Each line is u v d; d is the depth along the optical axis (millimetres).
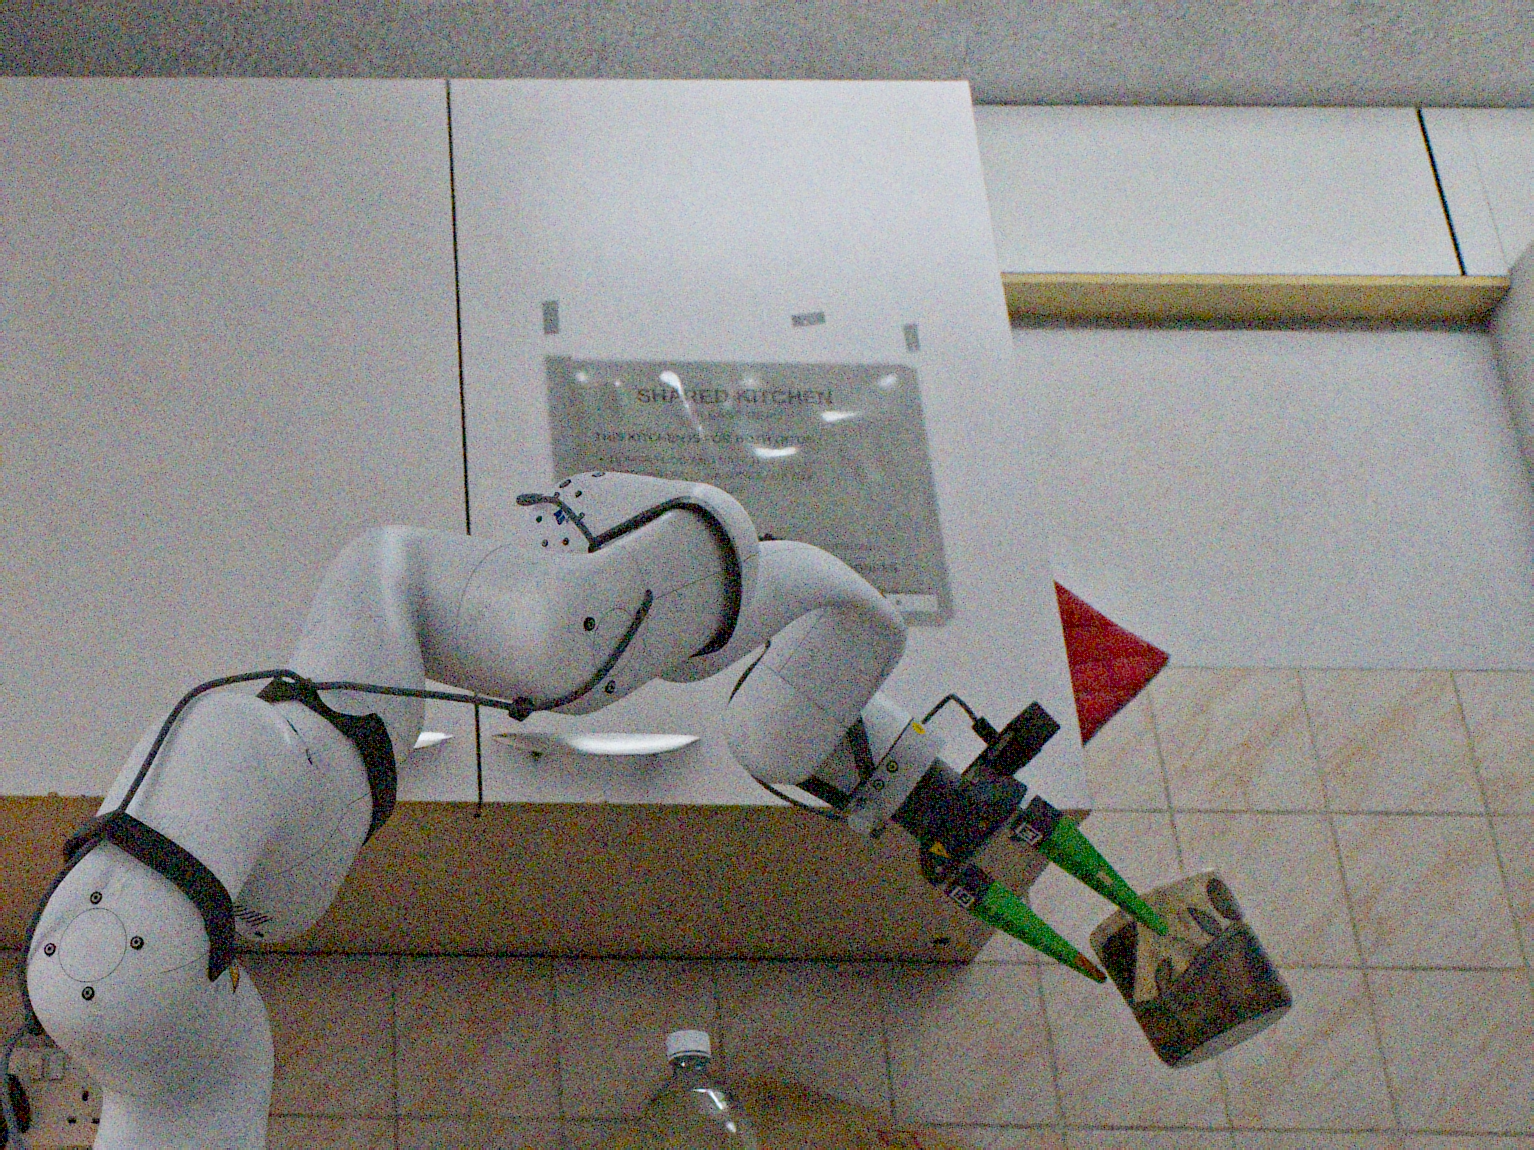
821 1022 2066
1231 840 2135
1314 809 2147
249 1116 1176
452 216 2090
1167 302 2368
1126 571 2263
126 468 1956
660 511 1275
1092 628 2019
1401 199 2380
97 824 1137
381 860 1923
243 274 2041
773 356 1993
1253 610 2242
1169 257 2354
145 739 1167
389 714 1219
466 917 2024
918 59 2391
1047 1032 2059
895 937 2042
